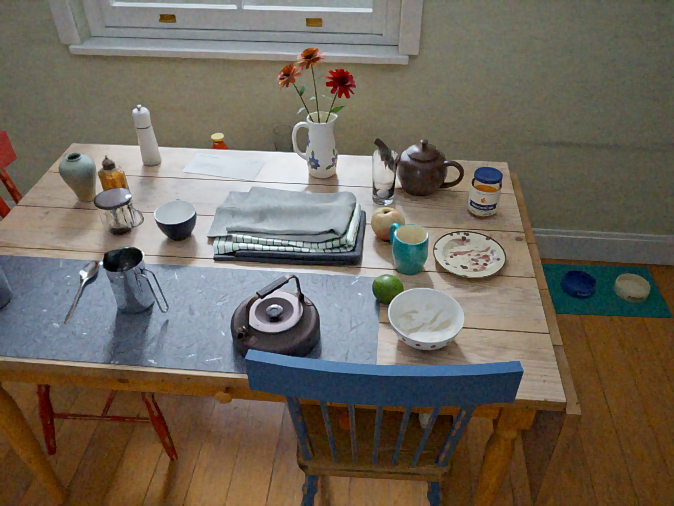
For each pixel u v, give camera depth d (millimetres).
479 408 1173
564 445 1130
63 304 1241
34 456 1503
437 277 1305
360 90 2109
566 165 2227
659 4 1829
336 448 1307
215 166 1677
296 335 1104
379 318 1208
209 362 1117
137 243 1405
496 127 2153
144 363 1116
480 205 1446
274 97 2159
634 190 2270
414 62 2023
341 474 1275
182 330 1182
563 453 1148
